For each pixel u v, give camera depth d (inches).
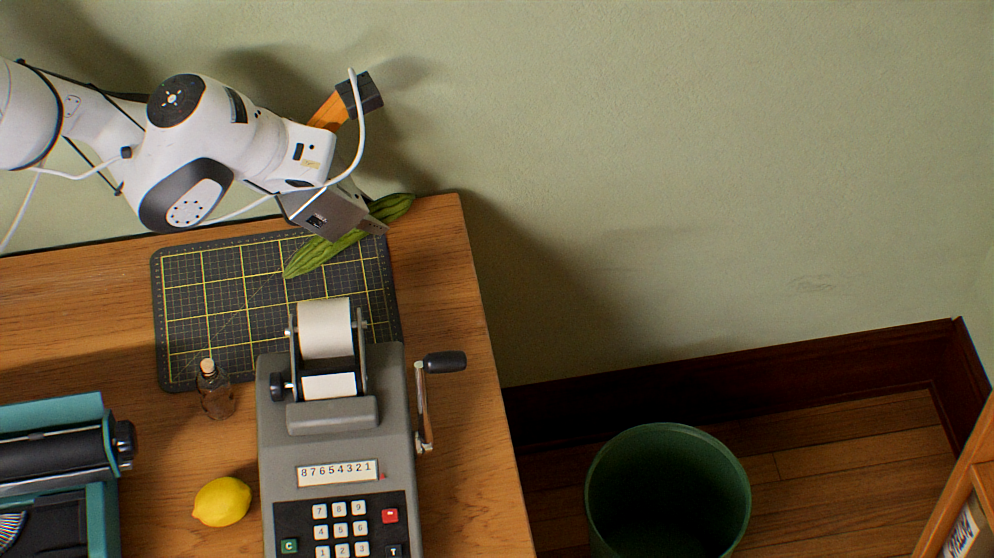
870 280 99.21
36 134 62.04
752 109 83.13
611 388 103.04
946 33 80.95
